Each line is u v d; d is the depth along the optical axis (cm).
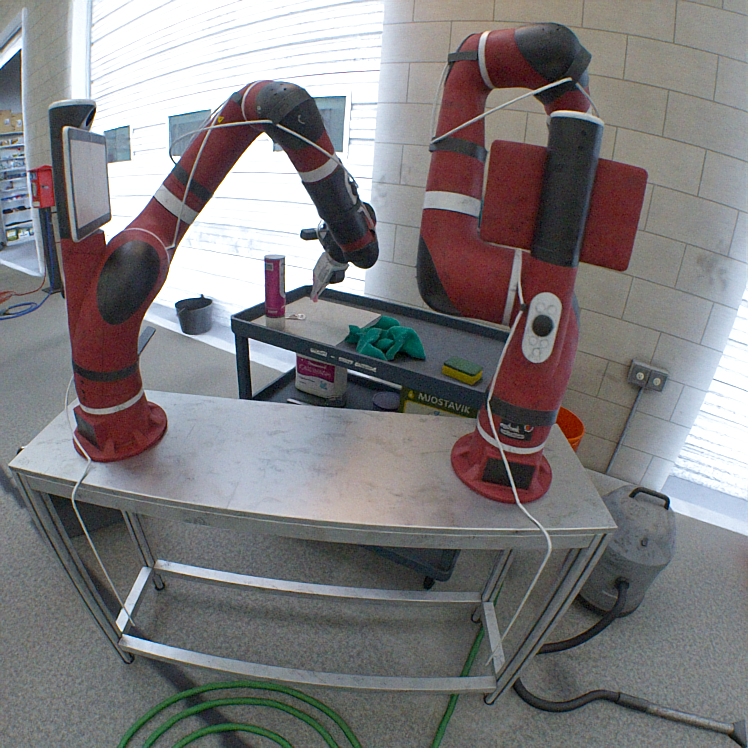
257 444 77.9
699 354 152.7
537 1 130.9
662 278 151.5
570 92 54.6
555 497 69.5
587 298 172.8
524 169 56.2
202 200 78.1
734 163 117.2
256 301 308.1
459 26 151.6
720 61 103.6
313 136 67.1
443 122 63.9
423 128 180.5
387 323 119.1
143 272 62.0
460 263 67.2
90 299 59.4
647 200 143.4
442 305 71.8
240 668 94.6
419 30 160.6
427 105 174.9
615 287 164.2
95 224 58.6
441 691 94.0
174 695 93.3
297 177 249.7
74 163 46.5
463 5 146.3
